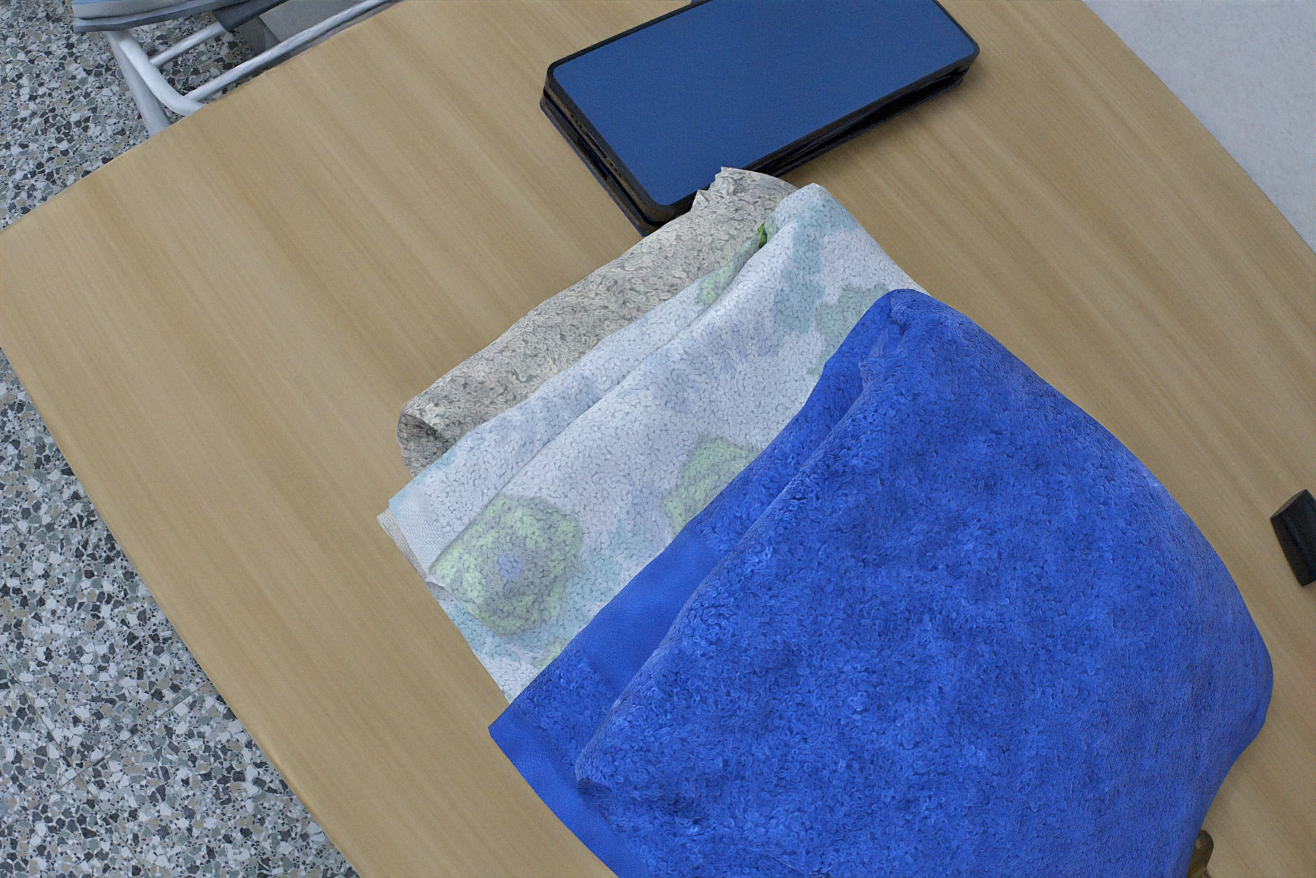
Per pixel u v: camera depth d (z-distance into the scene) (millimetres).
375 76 423
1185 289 459
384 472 368
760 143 417
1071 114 482
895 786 291
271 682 337
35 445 1246
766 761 286
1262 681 363
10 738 1119
